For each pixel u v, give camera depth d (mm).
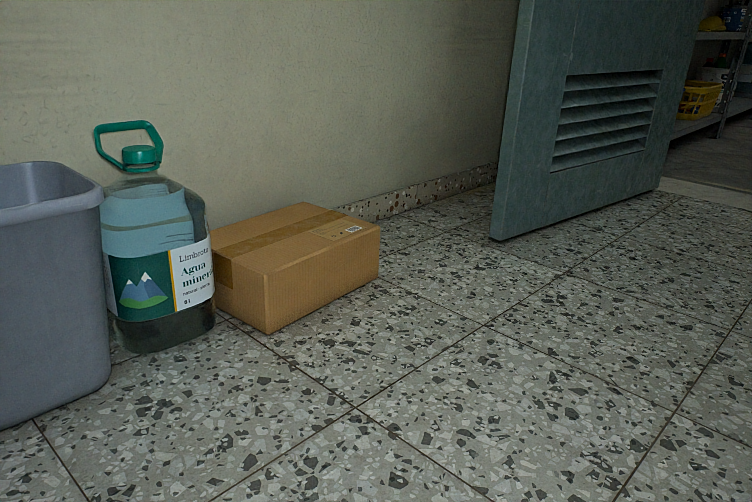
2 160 820
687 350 960
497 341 962
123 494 632
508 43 1711
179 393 800
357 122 1335
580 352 941
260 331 961
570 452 722
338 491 648
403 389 829
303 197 1280
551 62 1252
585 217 1587
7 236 632
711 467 708
